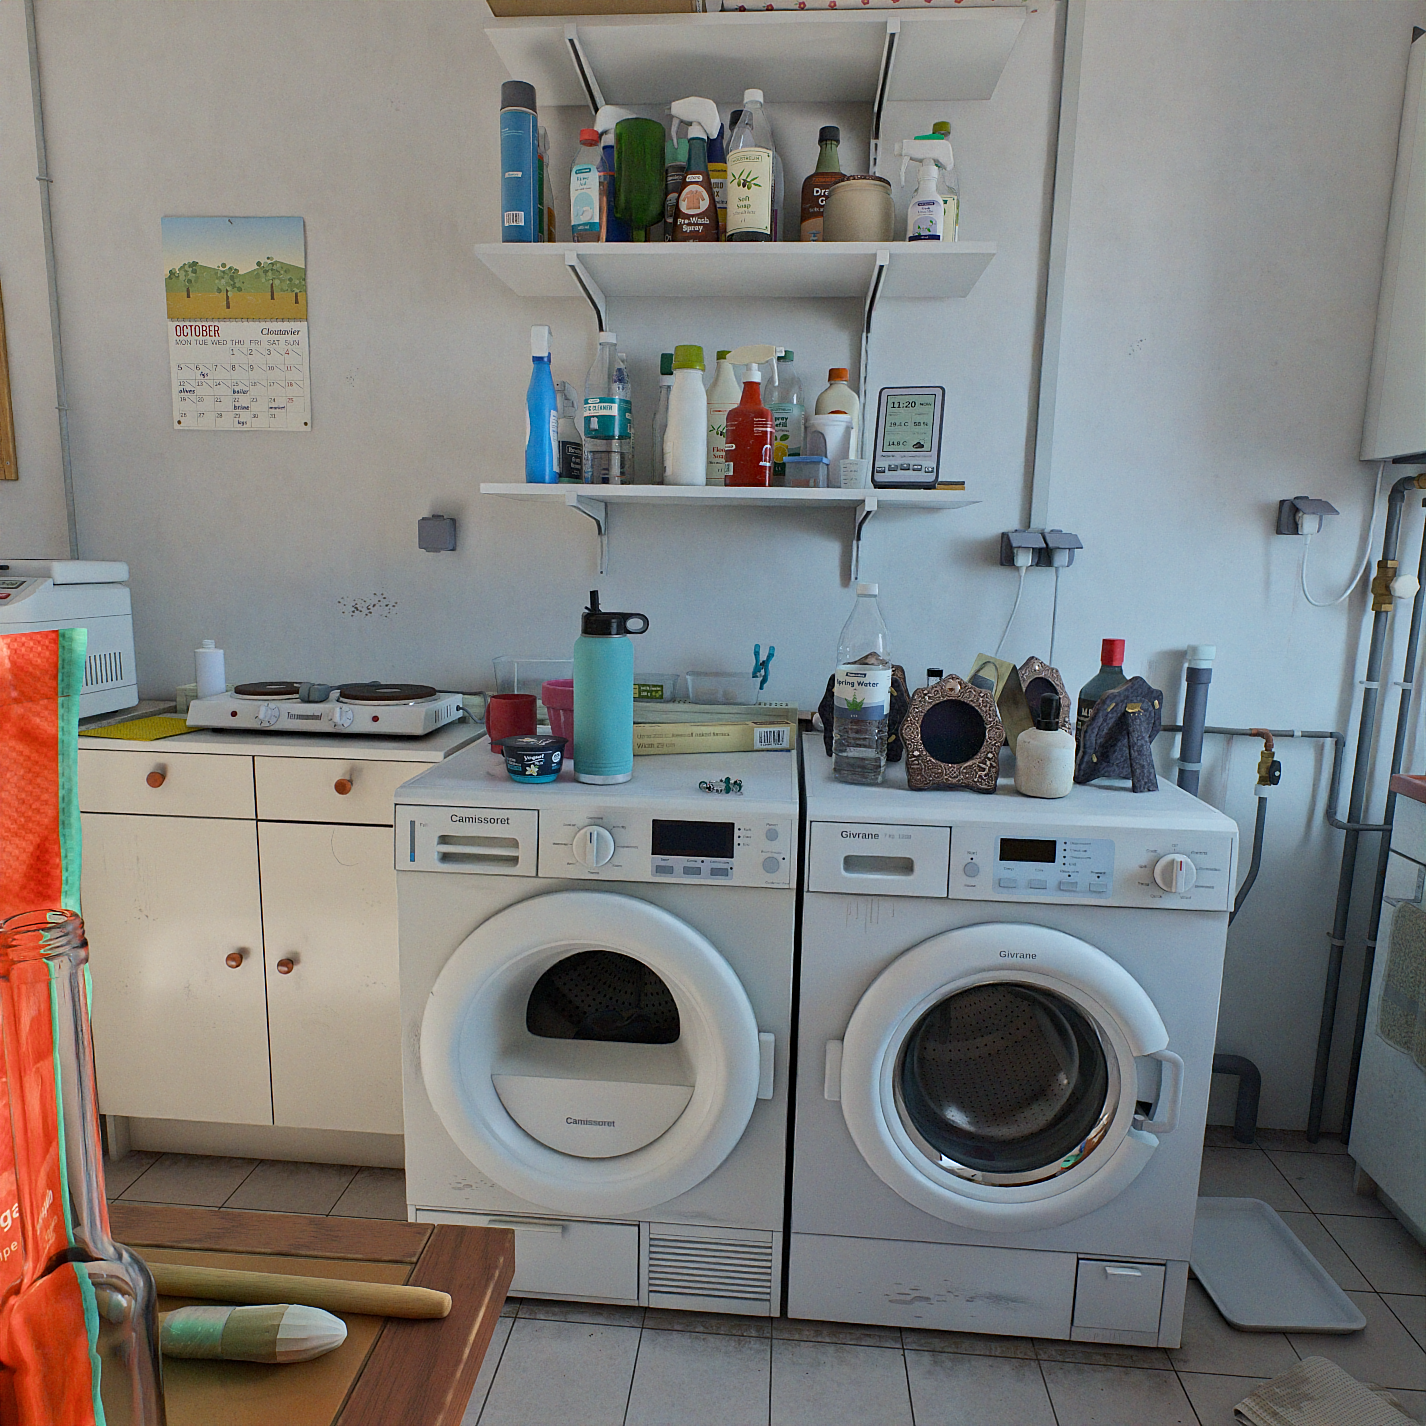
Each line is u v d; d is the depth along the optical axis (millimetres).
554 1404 1396
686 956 1404
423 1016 1462
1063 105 1824
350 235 1977
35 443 2097
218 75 1948
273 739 1790
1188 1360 1498
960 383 1931
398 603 2091
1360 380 1873
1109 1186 1409
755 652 1956
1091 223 1866
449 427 2023
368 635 2107
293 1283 582
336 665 2123
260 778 1752
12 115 1992
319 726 1795
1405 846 1763
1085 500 1947
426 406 2020
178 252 2006
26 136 1996
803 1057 1461
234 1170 1905
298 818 1759
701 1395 1416
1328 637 1953
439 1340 561
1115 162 1846
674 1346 1503
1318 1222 1822
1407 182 1769
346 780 1711
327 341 2014
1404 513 1905
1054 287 1875
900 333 1925
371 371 2017
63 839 439
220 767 1755
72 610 1811
